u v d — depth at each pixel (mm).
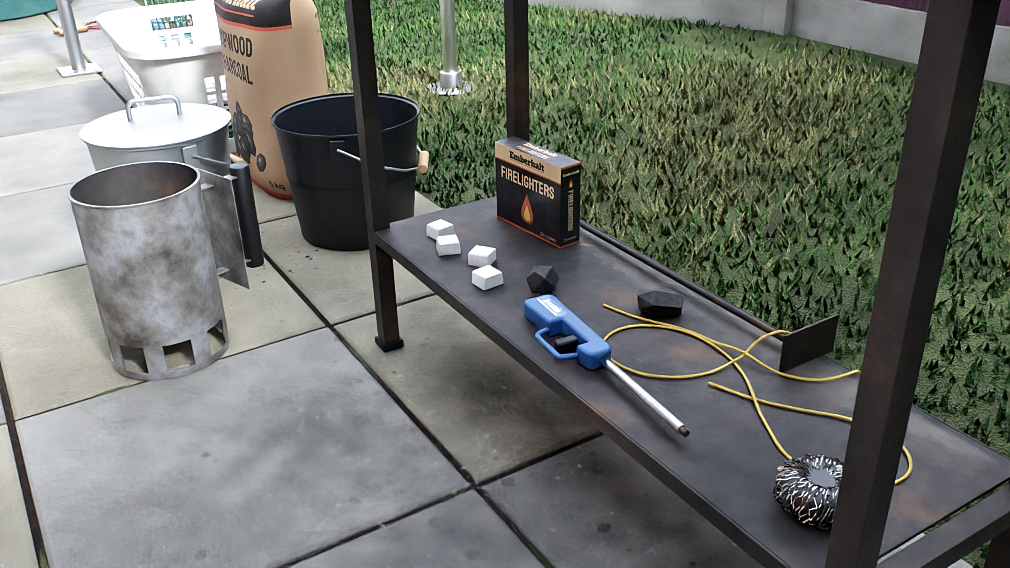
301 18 1758
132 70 2160
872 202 1833
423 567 971
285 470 1123
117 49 2278
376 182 1249
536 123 2320
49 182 2032
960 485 778
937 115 493
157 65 1998
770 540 725
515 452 1144
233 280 1419
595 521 1032
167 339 1283
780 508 757
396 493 1080
